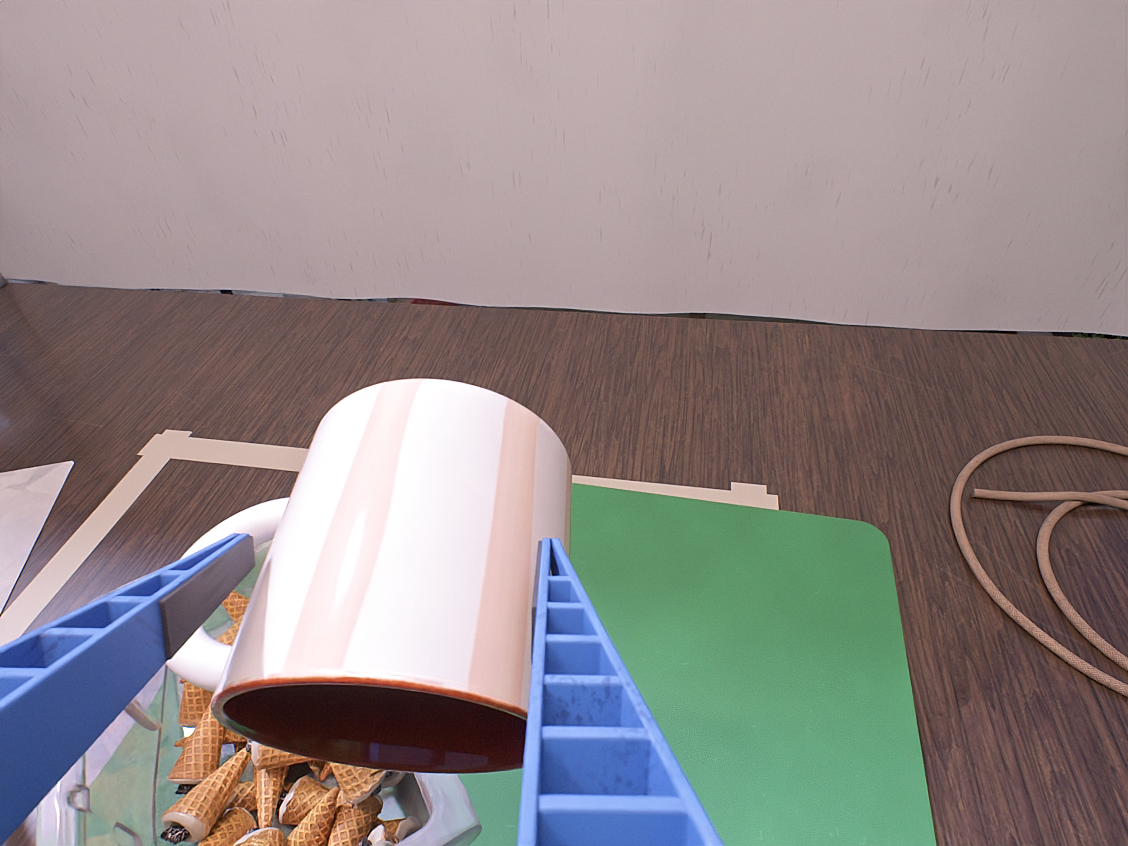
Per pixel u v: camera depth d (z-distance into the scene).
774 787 0.369
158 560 0.517
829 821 0.356
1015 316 0.659
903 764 0.374
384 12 0.579
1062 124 0.540
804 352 0.663
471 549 0.155
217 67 0.637
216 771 0.352
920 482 0.531
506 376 0.662
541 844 0.075
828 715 0.396
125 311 0.797
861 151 0.582
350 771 0.327
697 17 0.538
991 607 0.447
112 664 0.113
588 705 0.100
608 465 0.564
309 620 0.141
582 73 0.581
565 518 0.190
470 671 0.139
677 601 0.459
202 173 0.719
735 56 0.554
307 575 0.150
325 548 0.153
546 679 0.100
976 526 0.496
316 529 0.158
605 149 0.620
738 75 0.563
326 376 0.679
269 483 0.572
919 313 0.670
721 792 0.369
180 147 0.703
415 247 0.735
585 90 0.590
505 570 0.157
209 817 0.332
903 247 0.629
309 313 0.771
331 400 0.650
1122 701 0.398
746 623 0.443
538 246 0.702
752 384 0.631
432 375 0.671
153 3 0.609
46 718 0.098
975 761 0.378
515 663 0.147
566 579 0.137
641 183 0.634
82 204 0.765
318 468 0.174
